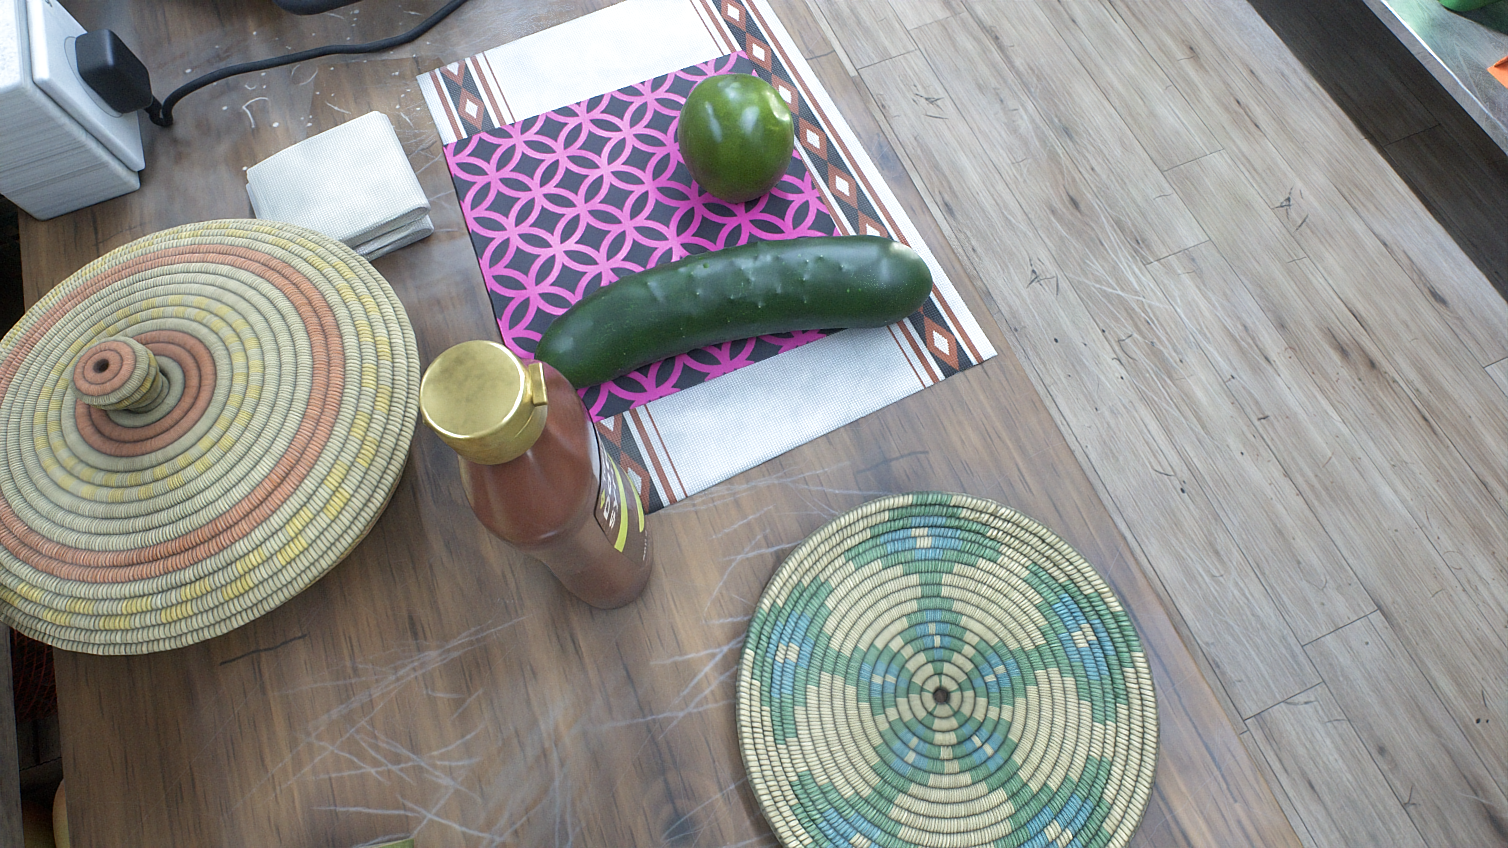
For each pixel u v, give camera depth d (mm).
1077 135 1570
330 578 453
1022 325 1420
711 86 483
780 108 488
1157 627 437
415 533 462
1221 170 1536
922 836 396
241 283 413
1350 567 1259
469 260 528
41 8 494
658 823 406
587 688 430
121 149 529
